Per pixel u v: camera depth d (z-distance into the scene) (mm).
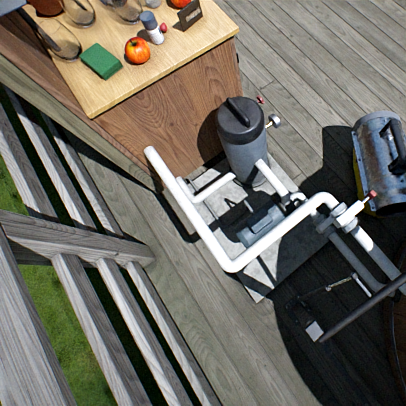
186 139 1307
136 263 1319
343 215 1031
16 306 579
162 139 1192
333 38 2052
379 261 994
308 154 1723
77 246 902
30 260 789
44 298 1448
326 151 1729
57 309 1429
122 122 977
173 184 1098
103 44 943
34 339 557
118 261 1197
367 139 1437
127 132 1029
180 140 1282
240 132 1069
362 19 2117
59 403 520
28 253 759
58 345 1372
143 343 963
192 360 1184
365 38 2052
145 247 1472
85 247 942
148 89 940
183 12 907
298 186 1650
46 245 784
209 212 1558
